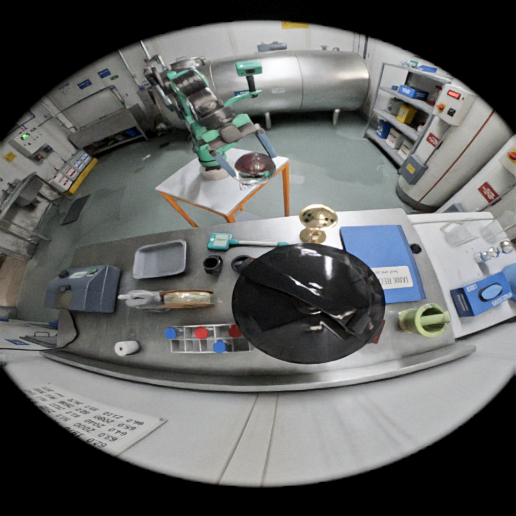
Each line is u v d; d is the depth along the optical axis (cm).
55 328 133.8
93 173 283.9
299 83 160.7
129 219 198.4
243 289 30.1
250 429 19.8
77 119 239.5
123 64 158.6
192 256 60.4
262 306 28.1
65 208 244.3
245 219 135.3
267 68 145.5
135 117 247.4
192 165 81.4
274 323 26.7
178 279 57.2
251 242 58.0
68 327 53.2
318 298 24.7
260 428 20.0
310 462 11.0
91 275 49.6
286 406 27.6
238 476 9.1
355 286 27.6
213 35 139.5
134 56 149.5
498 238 52.3
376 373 32.2
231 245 60.5
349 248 52.8
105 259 65.3
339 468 9.1
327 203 172.0
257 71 43.2
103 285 52.1
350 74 143.4
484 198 72.8
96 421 15.6
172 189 74.6
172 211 192.9
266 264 30.4
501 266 47.2
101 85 185.8
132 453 10.7
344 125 245.9
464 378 20.8
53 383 24.9
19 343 49.5
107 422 16.2
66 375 32.2
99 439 11.4
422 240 57.6
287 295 28.4
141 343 48.6
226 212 64.1
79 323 53.6
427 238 57.7
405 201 160.7
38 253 205.2
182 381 36.4
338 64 135.6
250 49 172.7
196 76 15.3
